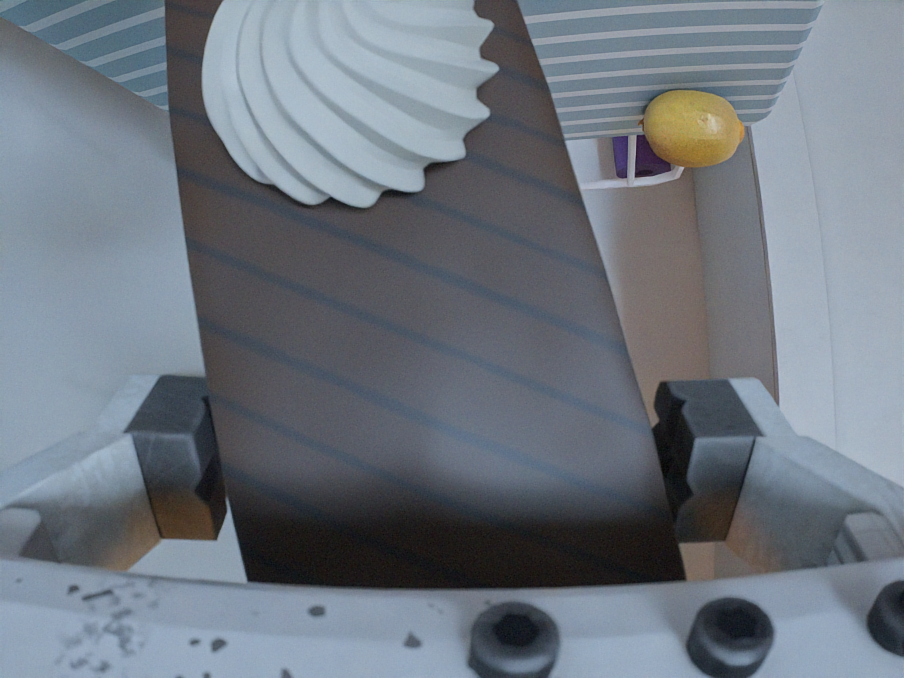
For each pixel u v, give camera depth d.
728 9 0.274
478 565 0.079
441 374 0.084
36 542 0.063
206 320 0.085
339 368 0.084
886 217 0.743
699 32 0.297
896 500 0.067
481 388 0.083
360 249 0.087
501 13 0.093
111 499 0.080
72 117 0.387
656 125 0.355
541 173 0.089
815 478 0.074
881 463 0.724
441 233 0.087
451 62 0.073
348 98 0.072
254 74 0.071
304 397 0.083
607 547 0.080
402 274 0.086
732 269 1.011
